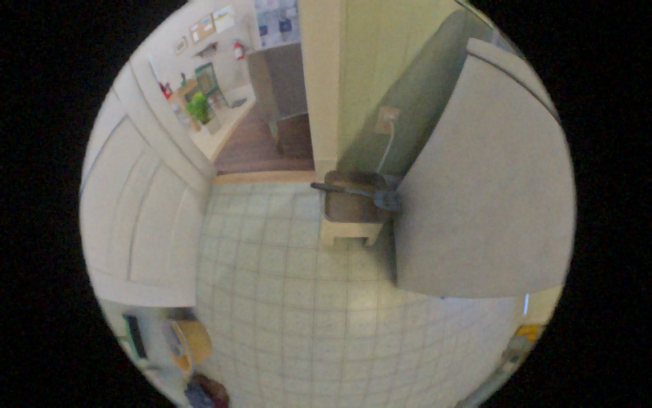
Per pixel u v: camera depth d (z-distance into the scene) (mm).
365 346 464
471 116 167
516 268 72
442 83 232
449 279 254
